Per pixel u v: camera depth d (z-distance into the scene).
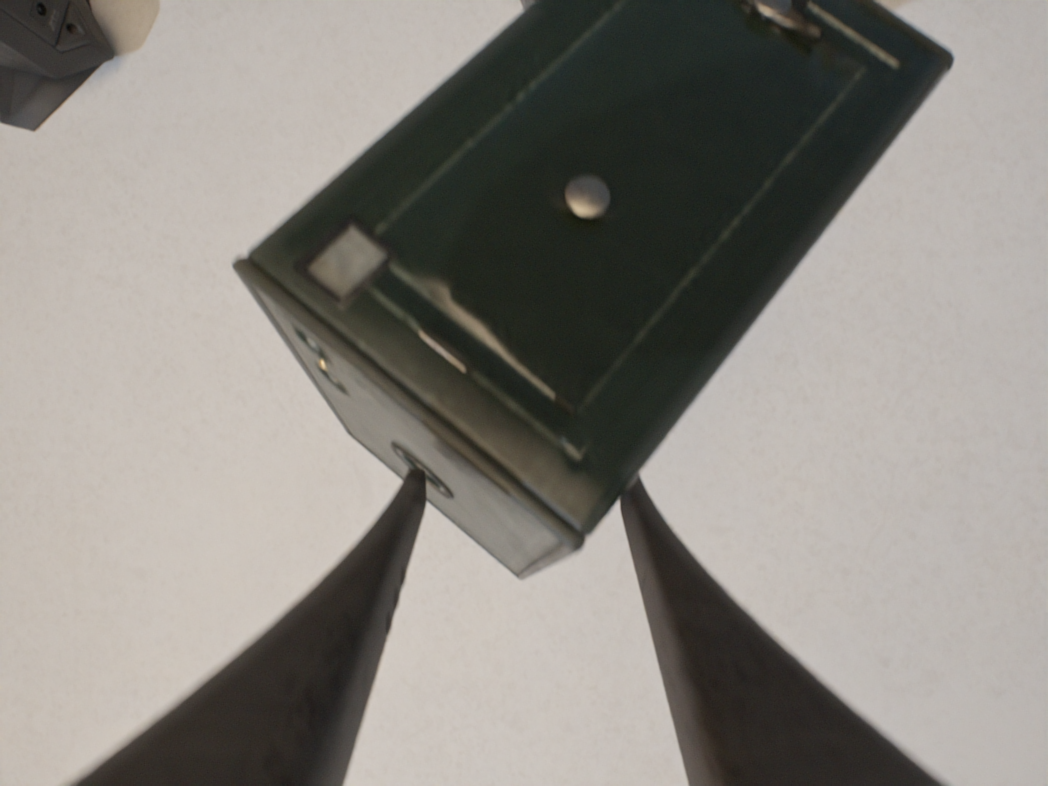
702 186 0.143
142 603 0.389
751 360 0.363
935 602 0.346
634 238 0.137
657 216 0.139
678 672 0.091
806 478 0.356
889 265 0.358
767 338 0.362
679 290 0.135
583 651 0.362
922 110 0.361
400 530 0.120
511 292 0.131
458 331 0.127
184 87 0.405
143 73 0.409
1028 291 0.351
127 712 0.386
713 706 0.080
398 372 0.124
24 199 0.412
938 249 0.356
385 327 0.126
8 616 0.396
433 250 0.132
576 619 0.364
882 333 0.357
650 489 0.364
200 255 0.398
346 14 0.398
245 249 0.395
